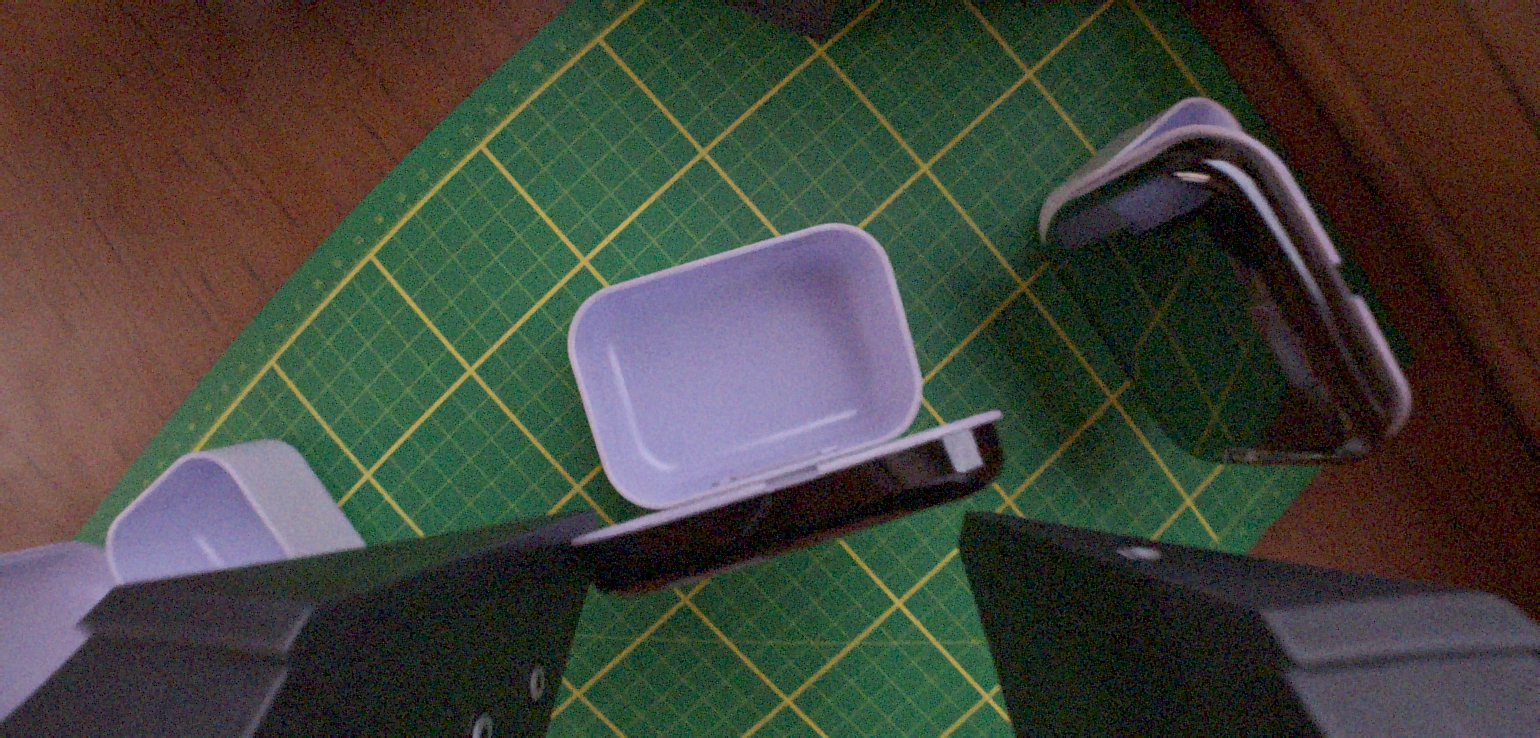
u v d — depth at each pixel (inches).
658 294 7.32
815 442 7.37
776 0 6.92
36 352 7.15
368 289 7.28
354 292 7.27
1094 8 7.54
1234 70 7.81
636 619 7.68
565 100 7.28
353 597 2.20
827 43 7.40
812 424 7.61
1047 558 3.61
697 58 7.33
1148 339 5.86
